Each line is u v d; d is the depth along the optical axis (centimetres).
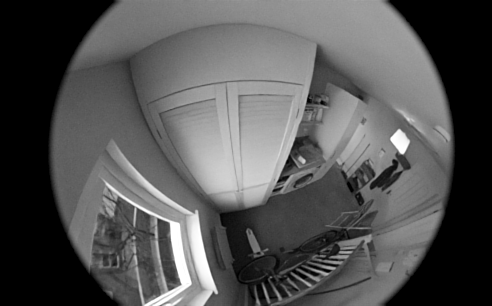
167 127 44.8
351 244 64.8
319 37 18.8
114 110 12.5
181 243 49.7
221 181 92.2
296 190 213.0
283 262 107.6
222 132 56.8
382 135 104.2
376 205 110.4
